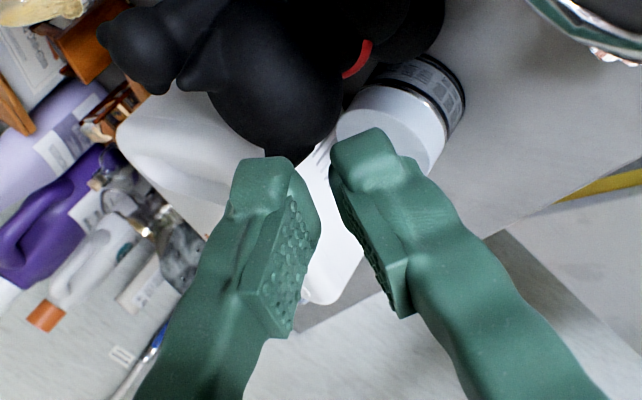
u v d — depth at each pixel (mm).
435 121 240
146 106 312
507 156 282
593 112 228
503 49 227
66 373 964
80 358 980
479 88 253
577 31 80
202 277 105
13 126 434
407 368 1136
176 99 301
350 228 125
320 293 347
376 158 106
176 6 161
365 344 1133
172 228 642
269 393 1041
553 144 257
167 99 307
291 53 164
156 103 309
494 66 237
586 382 69
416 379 1131
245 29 162
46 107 497
